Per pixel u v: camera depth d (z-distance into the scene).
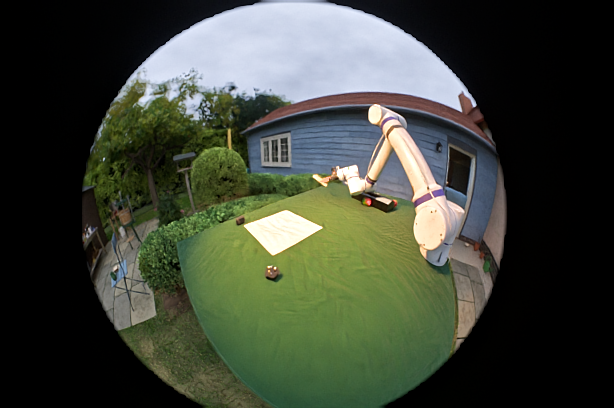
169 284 0.655
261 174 2.991
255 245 0.596
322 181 1.081
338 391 0.073
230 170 2.052
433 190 0.283
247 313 0.294
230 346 0.188
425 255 0.406
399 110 1.478
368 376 0.091
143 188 3.656
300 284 0.402
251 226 0.754
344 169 0.979
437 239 0.253
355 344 0.193
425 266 0.362
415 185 0.369
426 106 1.226
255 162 5.490
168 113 1.394
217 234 0.670
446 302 0.161
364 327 0.233
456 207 0.263
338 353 0.179
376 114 0.466
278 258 0.520
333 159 3.233
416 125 1.515
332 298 0.343
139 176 3.119
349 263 0.475
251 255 0.532
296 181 2.164
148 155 3.144
